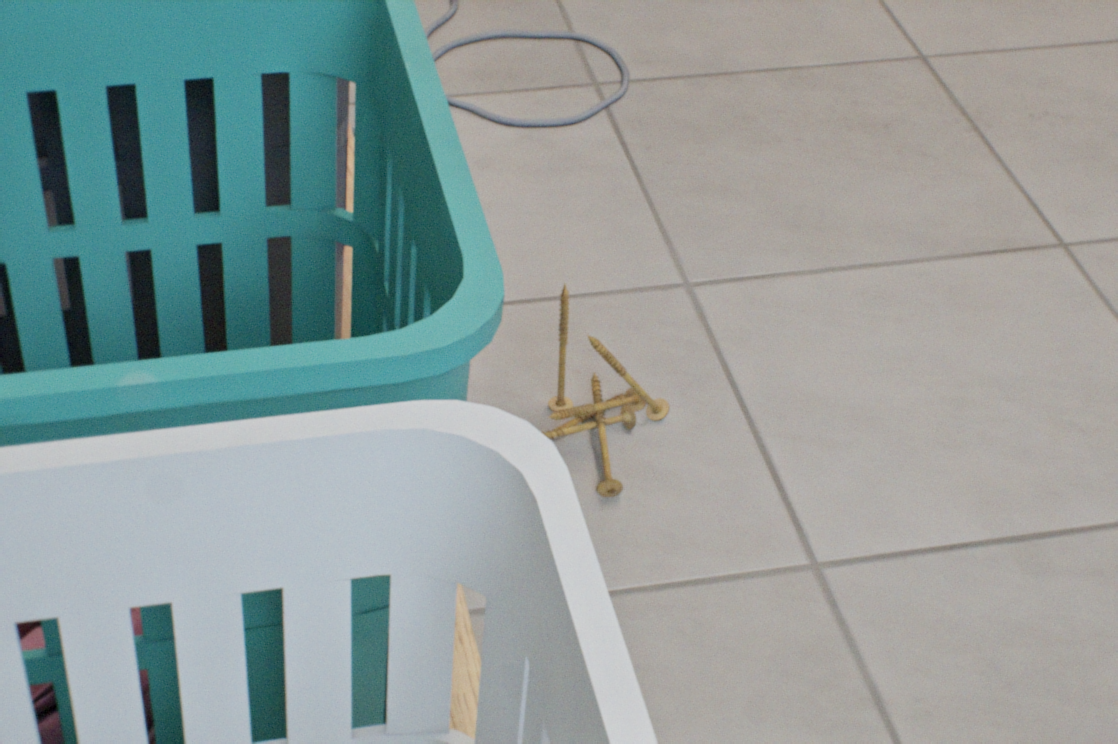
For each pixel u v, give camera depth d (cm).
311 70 86.3
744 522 115.5
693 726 102.3
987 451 121.6
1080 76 161.9
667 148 150.2
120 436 56.4
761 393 125.6
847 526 115.5
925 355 129.5
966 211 144.3
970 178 148.1
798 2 171.3
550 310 132.3
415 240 75.5
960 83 160.2
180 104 86.1
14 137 85.3
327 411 57.7
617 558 112.6
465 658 89.7
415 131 73.6
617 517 115.4
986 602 110.6
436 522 59.2
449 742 64.6
